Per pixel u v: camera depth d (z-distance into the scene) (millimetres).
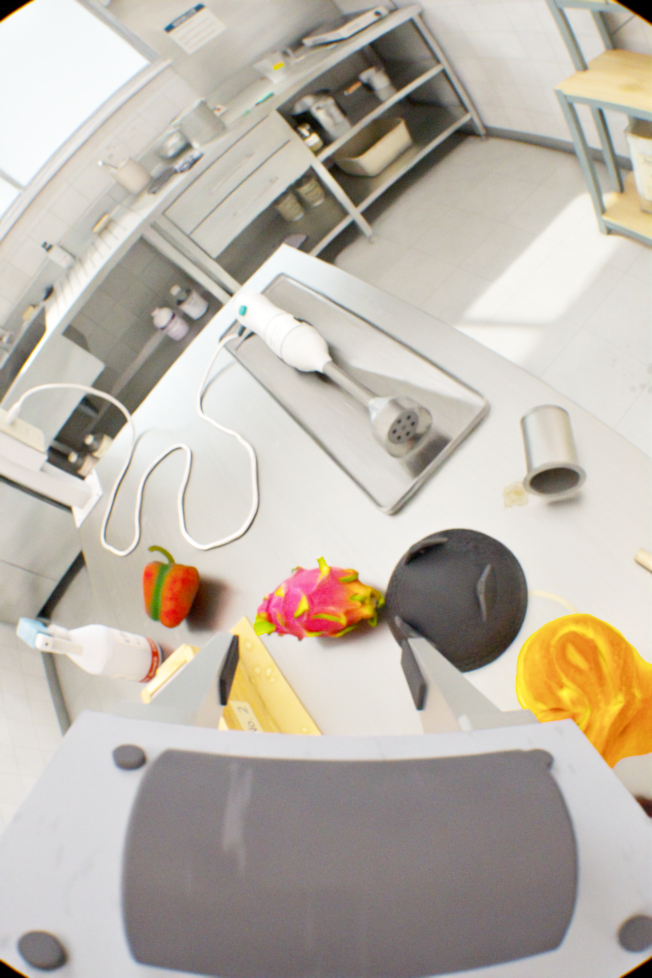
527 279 1593
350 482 591
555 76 1299
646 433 1186
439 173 2100
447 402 554
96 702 2015
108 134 1674
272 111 1517
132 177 1734
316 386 679
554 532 437
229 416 765
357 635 511
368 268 2078
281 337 665
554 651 356
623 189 1353
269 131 1552
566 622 364
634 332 1296
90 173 1754
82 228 1891
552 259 1561
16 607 2224
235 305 779
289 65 1519
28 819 52
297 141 1650
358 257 2148
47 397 1758
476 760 57
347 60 1920
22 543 2051
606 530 408
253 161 1609
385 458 572
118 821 57
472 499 498
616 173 1286
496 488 487
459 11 1260
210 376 839
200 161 1509
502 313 1602
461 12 1260
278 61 1475
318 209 2147
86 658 563
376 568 529
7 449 741
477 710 114
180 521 727
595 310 1399
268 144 1588
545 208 1661
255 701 524
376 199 2276
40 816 54
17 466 789
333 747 83
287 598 486
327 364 623
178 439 820
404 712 450
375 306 682
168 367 2285
